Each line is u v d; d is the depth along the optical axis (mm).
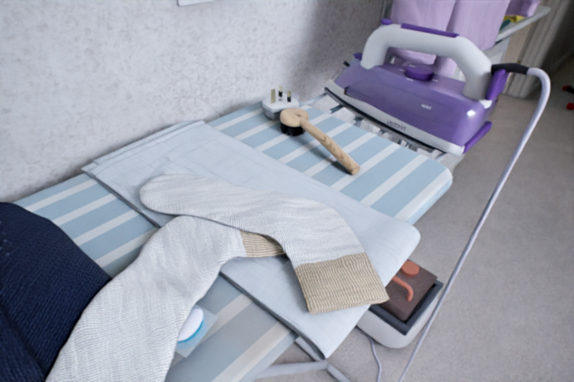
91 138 514
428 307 1216
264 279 333
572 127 2509
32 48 416
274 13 650
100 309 278
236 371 278
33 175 480
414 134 553
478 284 1450
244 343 295
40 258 293
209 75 611
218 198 400
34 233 311
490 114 548
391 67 590
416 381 1151
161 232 369
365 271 331
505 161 2149
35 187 489
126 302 287
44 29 416
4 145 440
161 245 359
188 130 532
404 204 435
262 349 292
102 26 458
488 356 1221
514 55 2729
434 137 532
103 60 478
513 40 2711
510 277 1482
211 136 523
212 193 410
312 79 817
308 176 462
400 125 561
